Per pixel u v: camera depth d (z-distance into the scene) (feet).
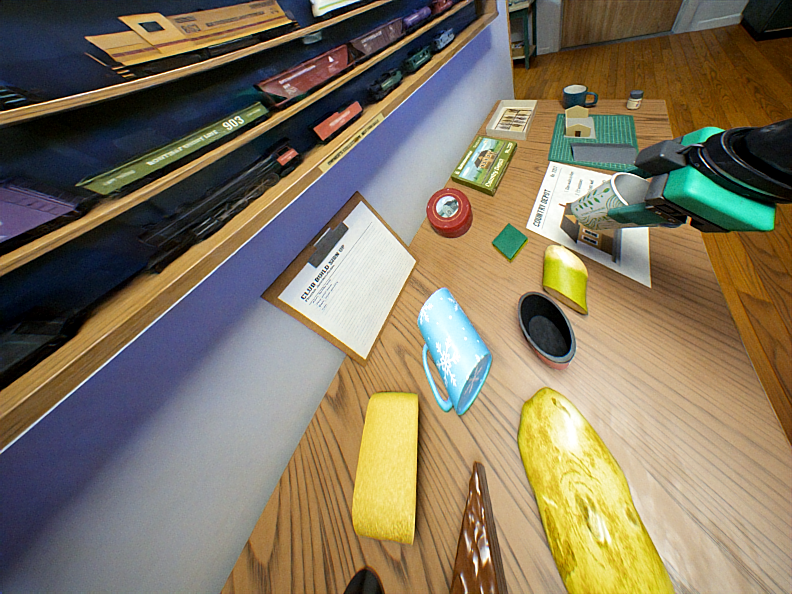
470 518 1.039
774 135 0.669
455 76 2.731
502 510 1.147
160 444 1.089
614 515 0.951
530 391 1.315
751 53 6.155
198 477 1.210
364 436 1.221
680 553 1.029
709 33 7.382
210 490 1.256
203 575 1.309
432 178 2.535
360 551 1.218
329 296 1.483
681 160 0.832
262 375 1.335
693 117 5.099
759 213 0.715
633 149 2.159
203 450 1.202
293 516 1.355
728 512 1.055
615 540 0.929
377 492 1.094
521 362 1.392
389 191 1.977
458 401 1.199
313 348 1.556
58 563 0.986
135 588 1.141
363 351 1.617
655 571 0.912
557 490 0.999
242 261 1.173
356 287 1.610
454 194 2.282
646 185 1.149
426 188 2.455
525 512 1.130
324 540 1.273
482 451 1.245
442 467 1.257
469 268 1.852
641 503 1.086
